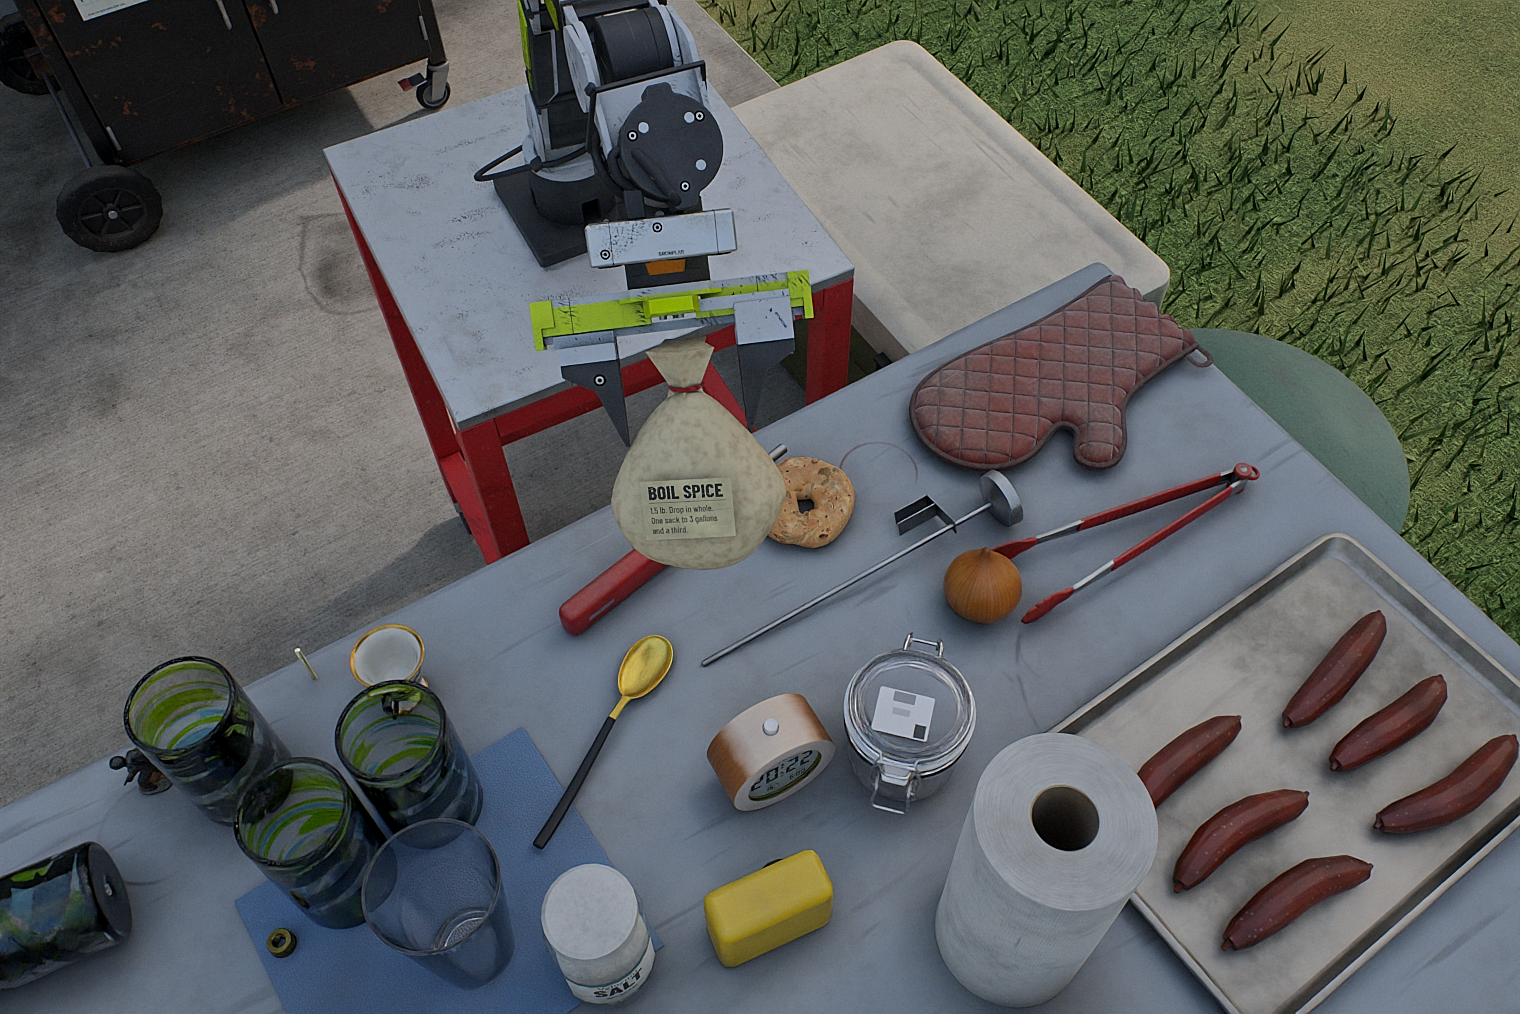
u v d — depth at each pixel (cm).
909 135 200.3
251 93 237.7
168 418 219.6
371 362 226.5
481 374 126.4
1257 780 103.2
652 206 82.8
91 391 223.1
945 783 103.4
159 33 220.7
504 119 148.2
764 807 102.3
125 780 101.3
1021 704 107.3
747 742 96.3
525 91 151.0
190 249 242.8
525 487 211.0
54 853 100.5
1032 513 118.2
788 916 90.5
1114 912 77.8
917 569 114.8
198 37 224.9
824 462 118.0
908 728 94.9
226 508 208.9
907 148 198.5
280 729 106.4
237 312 233.5
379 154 144.9
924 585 113.9
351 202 140.4
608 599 110.5
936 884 98.7
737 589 113.8
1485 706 106.8
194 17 222.1
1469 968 94.9
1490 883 98.5
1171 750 101.5
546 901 85.7
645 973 91.4
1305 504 118.6
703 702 107.5
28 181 253.8
